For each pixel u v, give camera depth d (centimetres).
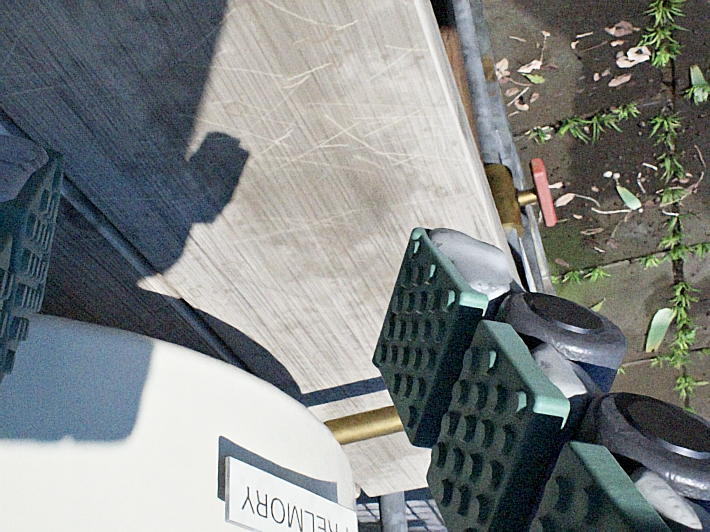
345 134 33.0
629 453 8.0
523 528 9.2
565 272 189.0
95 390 29.6
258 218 36.7
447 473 10.3
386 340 13.1
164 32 28.6
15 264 9.7
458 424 10.0
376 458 58.1
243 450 32.4
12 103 30.7
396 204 36.6
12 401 28.2
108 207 35.5
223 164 33.9
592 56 139.0
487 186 39.3
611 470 7.6
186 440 30.7
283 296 41.6
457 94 34.5
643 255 185.8
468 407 10.0
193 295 41.0
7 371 10.4
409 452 57.7
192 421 31.3
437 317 11.4
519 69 139.8
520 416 8.8
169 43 29.0
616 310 202.2
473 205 37.0
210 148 33.1
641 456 7.9
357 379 49.0
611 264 187.5
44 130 31.8
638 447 8.0
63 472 27.7
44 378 29.0
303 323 43.8
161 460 29.7
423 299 11.8
